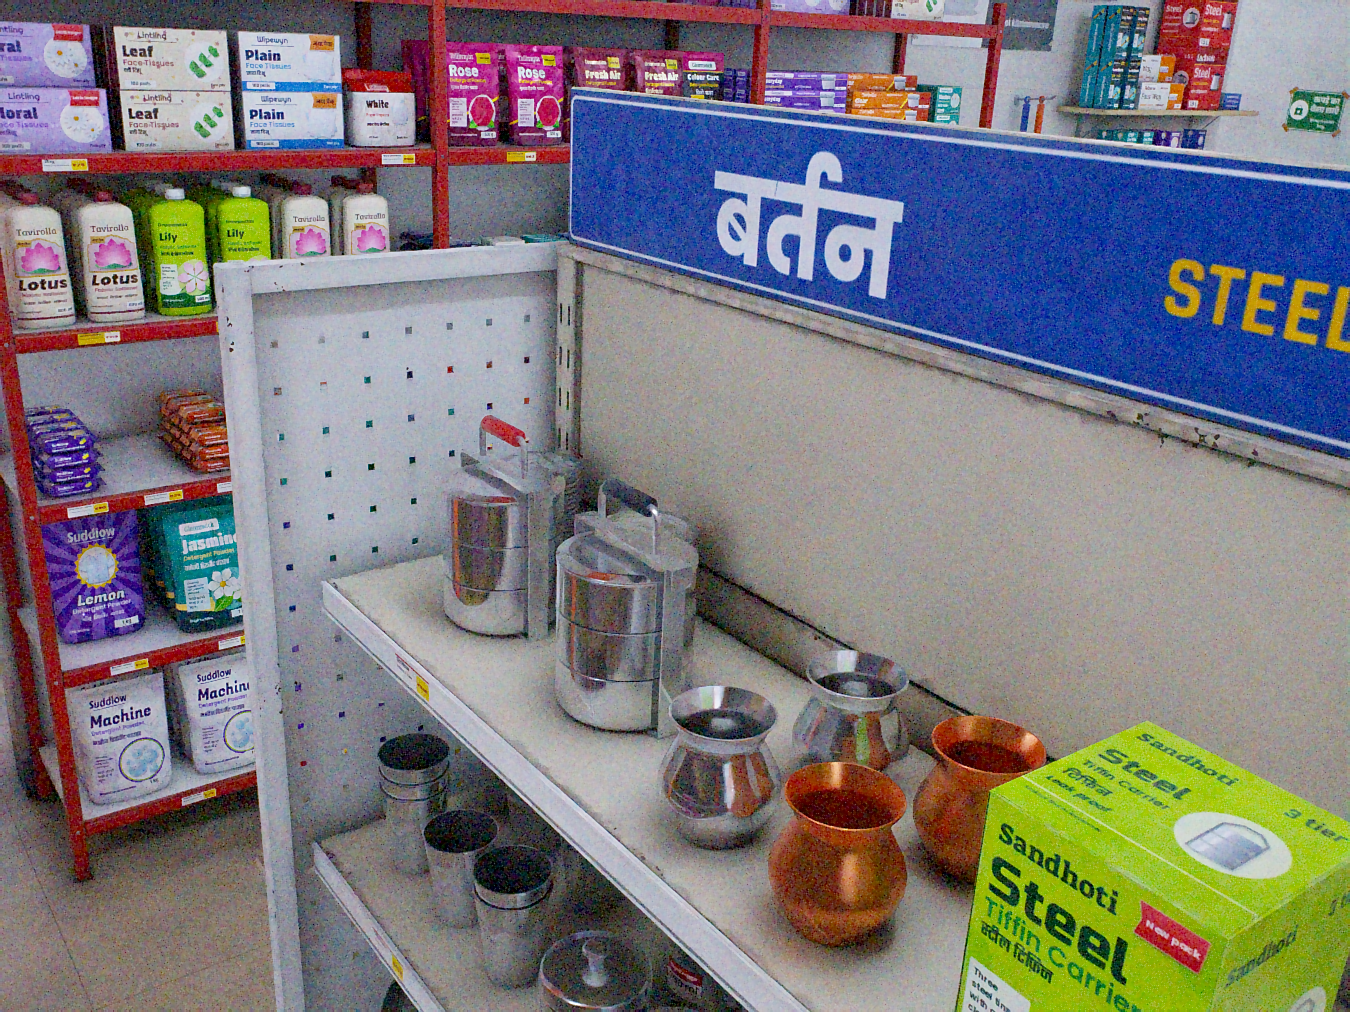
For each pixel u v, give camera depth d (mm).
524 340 1465
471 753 1608
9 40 2243
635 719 1086
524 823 1437
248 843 2857
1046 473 941
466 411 1447
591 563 1066
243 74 2429
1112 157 858
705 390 1260
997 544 992
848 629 1151
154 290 2531
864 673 1036
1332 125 6668
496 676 1183
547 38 3184
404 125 2658
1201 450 836
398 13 2936
